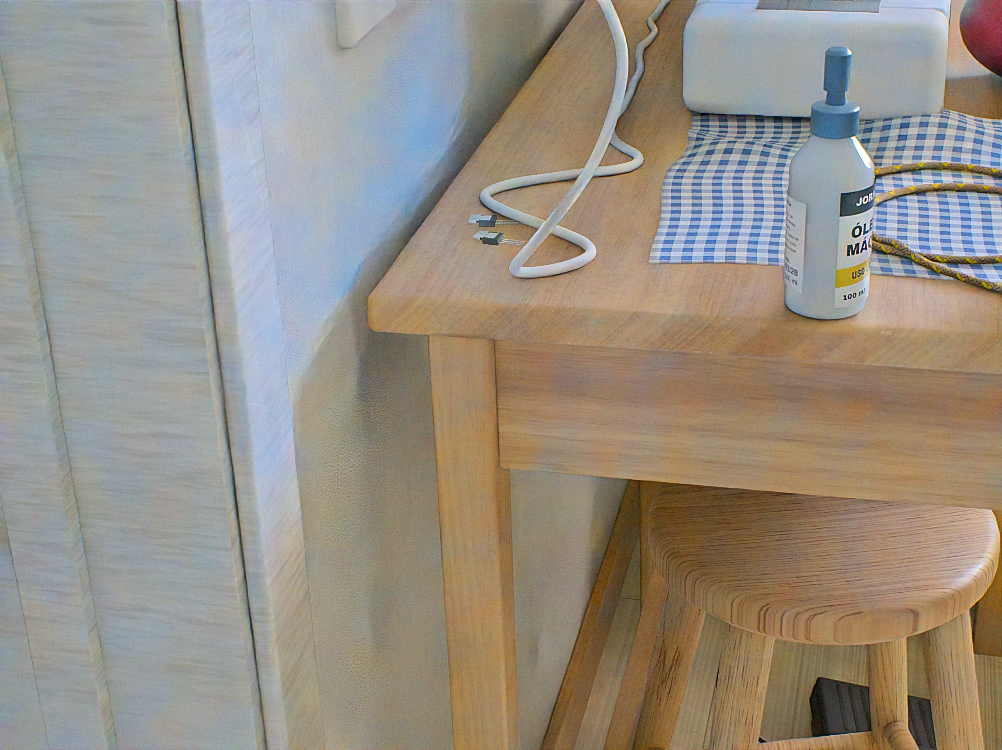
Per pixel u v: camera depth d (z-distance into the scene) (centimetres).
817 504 124.6
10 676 86.8
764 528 121.8
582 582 178.4
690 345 87.6
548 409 95.8
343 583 97.5
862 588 114.3
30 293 75.0
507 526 101.7
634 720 146.0
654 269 92.6
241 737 85.0
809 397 91.8
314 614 92.8
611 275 92.1
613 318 88.0
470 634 103.0
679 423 94.3
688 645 135.0
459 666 104.3
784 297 87.4
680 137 112.2
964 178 103.3
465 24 115.4
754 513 123.7
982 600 180.3
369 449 100.6
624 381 93.9
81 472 79.9
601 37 134.6
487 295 90.3
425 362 111.5
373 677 104.8
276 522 82.0
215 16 70.6
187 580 81.4
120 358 76.6
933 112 110.3
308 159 86.7
